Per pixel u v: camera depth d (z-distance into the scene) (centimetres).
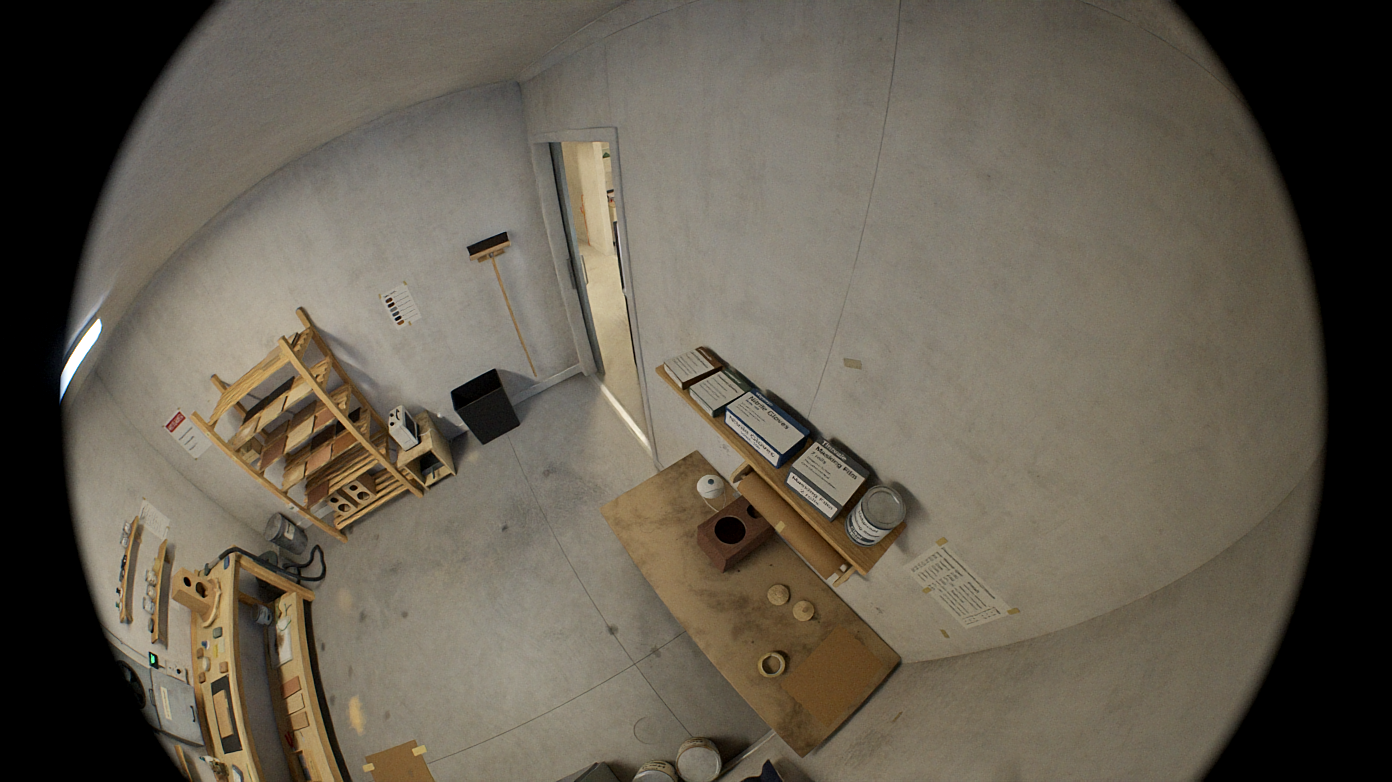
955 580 68.3
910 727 60.6
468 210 175.9
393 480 222.7
